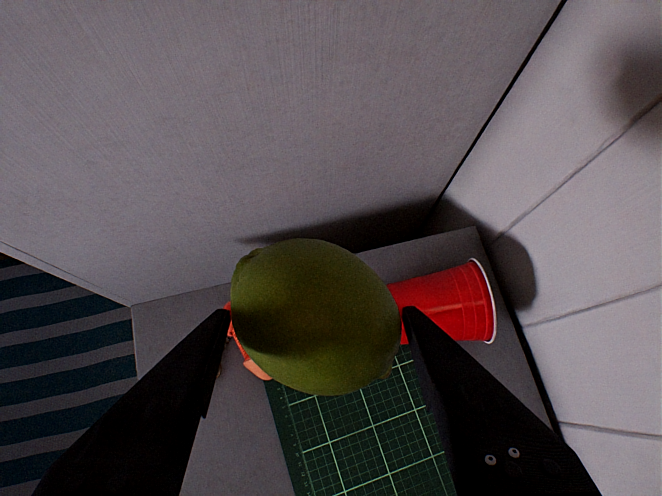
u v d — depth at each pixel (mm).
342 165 469
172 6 237
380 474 433
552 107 363
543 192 402
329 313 137
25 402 1207
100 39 245
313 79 326
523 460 99
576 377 415
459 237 531
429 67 347
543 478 94
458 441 106
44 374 1236
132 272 612
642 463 347
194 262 639
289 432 444
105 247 511
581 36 313
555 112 361
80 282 600
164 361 132
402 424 451
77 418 1200
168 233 519
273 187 476
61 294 1320
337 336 137
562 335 424
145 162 370
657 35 253
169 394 118
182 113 324
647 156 281
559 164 371
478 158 513
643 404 333
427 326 153
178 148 364
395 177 534
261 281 144
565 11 322
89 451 99
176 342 474
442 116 425
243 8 251
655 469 333
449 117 430
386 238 775
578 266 377
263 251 158
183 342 142
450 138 473
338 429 447
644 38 262
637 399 339
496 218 503
